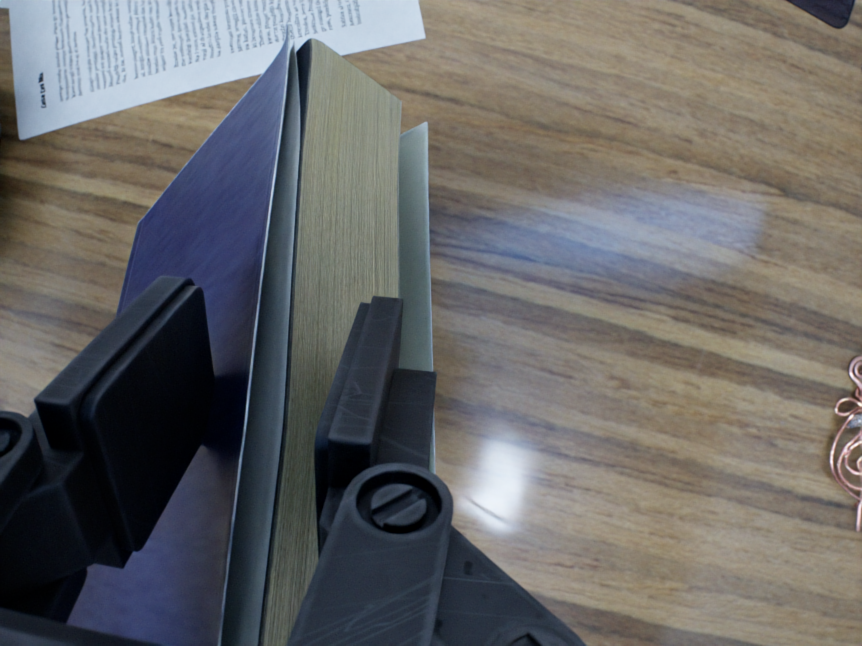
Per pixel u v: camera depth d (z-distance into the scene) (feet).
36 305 1.182
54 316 1.181
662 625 1.145
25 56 1.161
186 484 0.359
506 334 1.138
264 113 0.444
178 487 0.368
